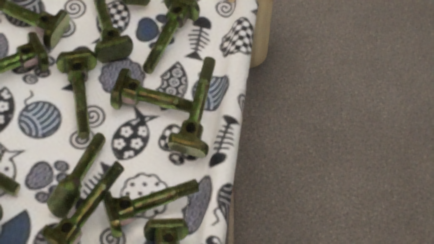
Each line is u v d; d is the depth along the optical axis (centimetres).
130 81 83.3
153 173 80.4
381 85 102.1
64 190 75.3
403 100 101.1
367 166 96.2
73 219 74.9
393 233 92.1
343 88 101.6
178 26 88.4
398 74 103.1
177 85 85.7
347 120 99.3
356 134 98.4
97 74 85.8
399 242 91.5
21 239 76.3
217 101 84.9
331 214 92.9
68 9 89.8
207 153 80.1
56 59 84.6
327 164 96.1
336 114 99.7
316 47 104.6
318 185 94.7
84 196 78.7
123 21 89.2
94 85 85.1
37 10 89.5
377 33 106.2
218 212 77.2
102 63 86.5
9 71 85.7
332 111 99.9
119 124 83.0
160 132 82.7
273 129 98.2
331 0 108.6
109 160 80.8
